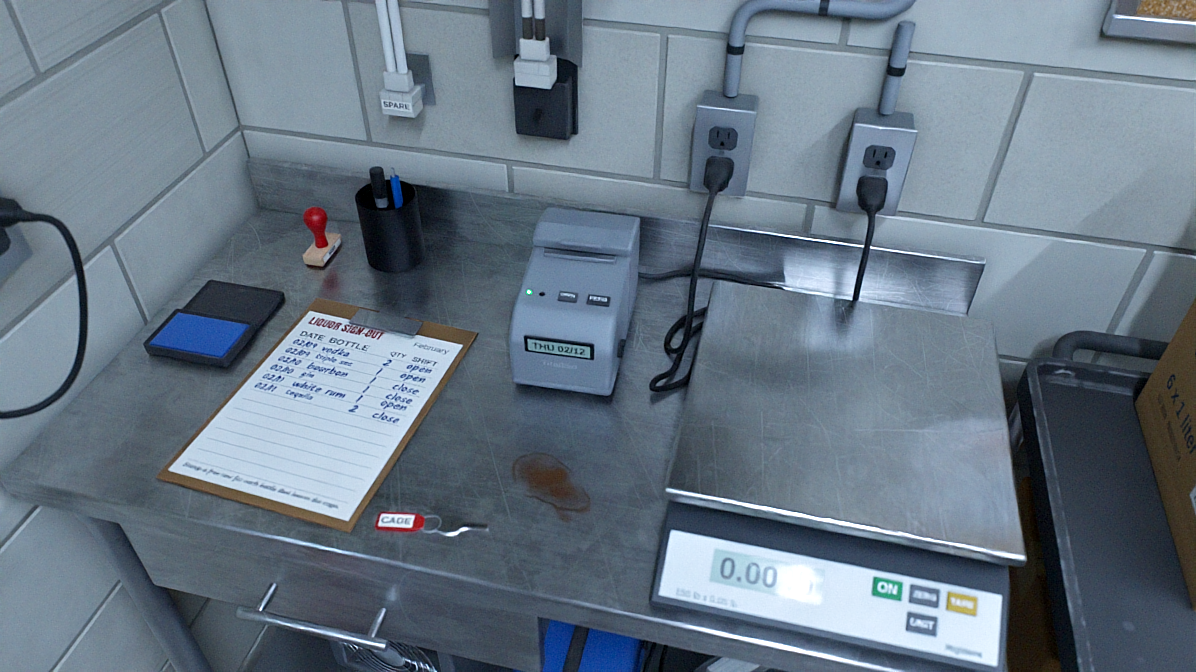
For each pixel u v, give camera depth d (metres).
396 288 1.176
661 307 1.151
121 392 1.025
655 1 1.009
